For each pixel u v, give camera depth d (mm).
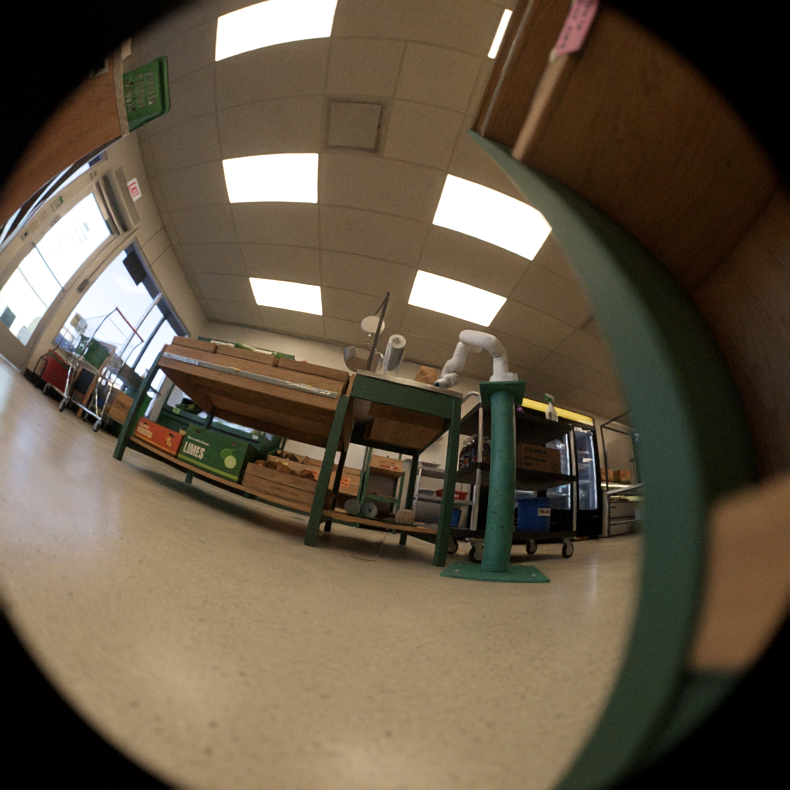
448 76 833
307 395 1135
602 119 79
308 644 192
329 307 3564
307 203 2097
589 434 3407
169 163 1279
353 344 4305
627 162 104
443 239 2355
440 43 541
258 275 3074
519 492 2949
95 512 202
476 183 1714
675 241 143
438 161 1597
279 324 4052
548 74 69
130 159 867
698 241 118
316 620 263
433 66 763
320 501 946
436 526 2714
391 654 205
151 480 819
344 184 1902
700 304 170
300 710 81
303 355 4167
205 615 164
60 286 802
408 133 1384
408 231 2339
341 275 3003
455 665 182
